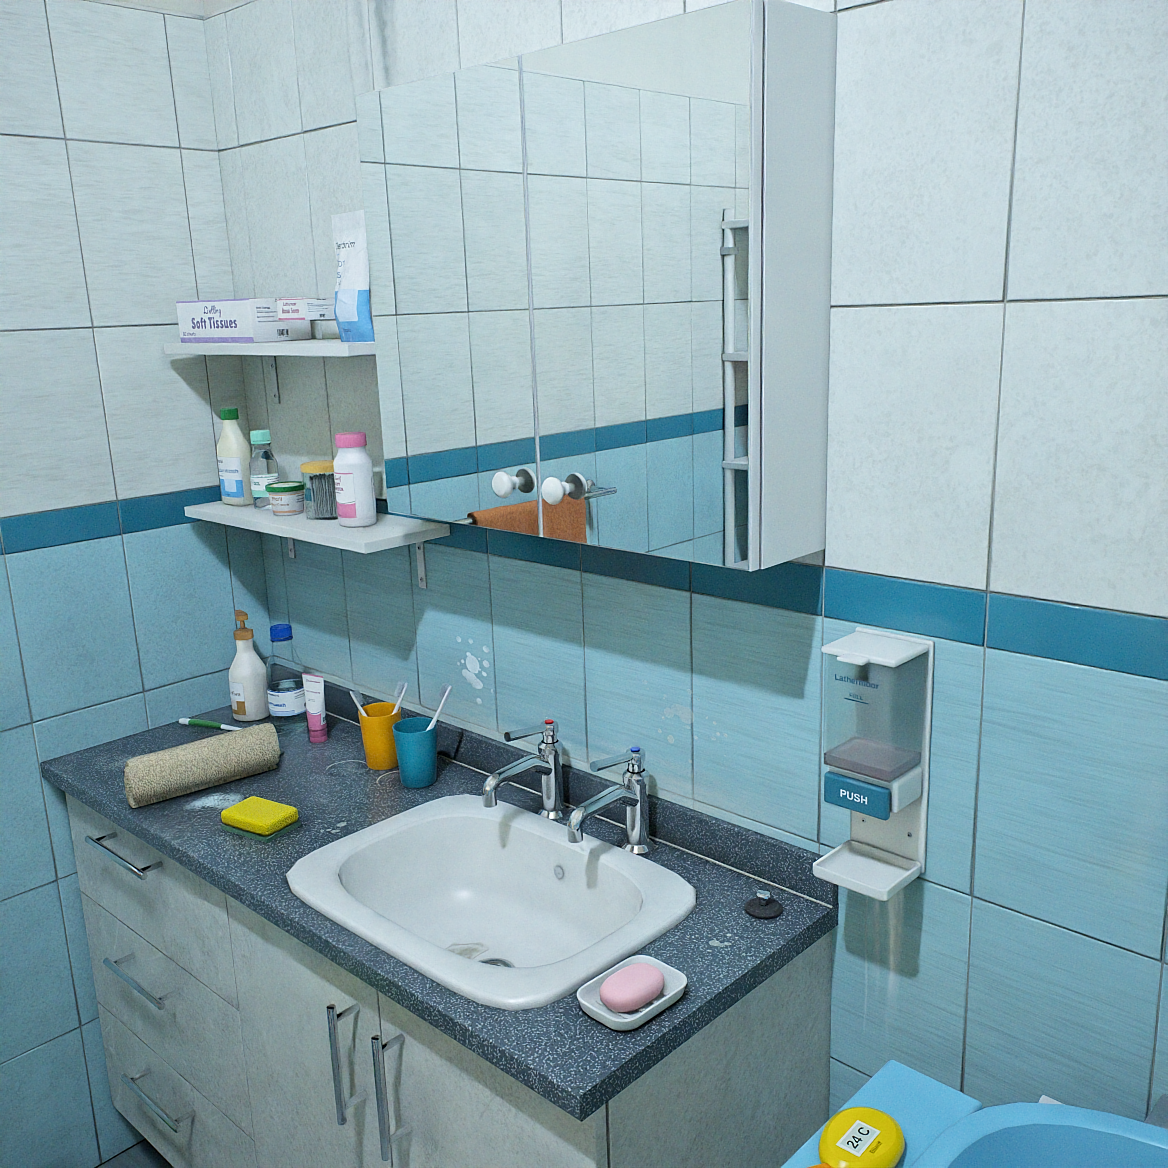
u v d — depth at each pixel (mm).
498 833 1704
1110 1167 1110
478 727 1902
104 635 2067
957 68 1138
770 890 1489
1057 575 1171
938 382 1217
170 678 2172
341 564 2089
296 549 2186
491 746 1864
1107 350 1094
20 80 1837
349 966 1388
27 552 1949
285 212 1984
